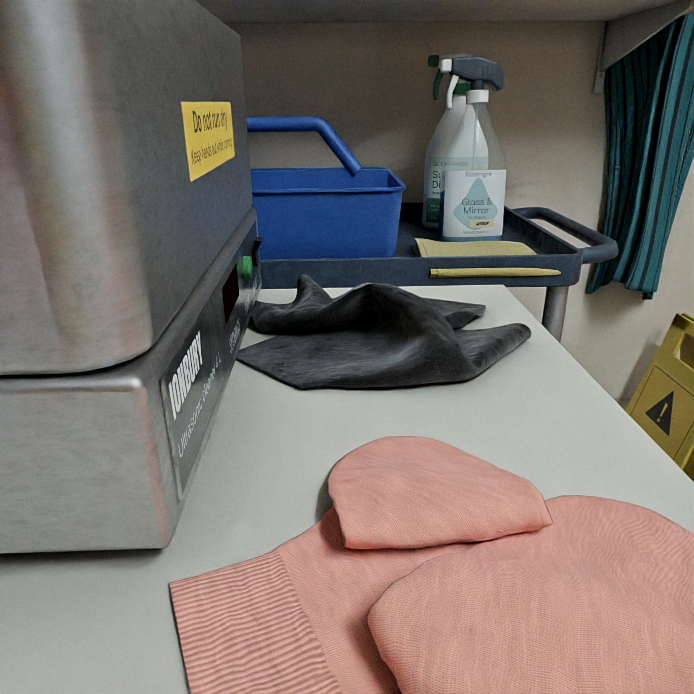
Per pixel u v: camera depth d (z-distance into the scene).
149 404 0.172
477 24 1.040
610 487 0.234
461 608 0.161
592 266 1.239
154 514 0.184
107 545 0.189
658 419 1.208
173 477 0.195
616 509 0.218
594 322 1.294
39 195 0.142
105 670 0.160
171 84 0.204
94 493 0.180
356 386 0.311
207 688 0.153
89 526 0.185
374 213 0.777
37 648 0.167
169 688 0.155
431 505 0.200
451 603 0.162
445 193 0.881
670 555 0.195
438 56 0.928
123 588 0.187
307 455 0.257
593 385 0.317
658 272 1.157
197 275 0.237
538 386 0.316
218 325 0.277
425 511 0.198
